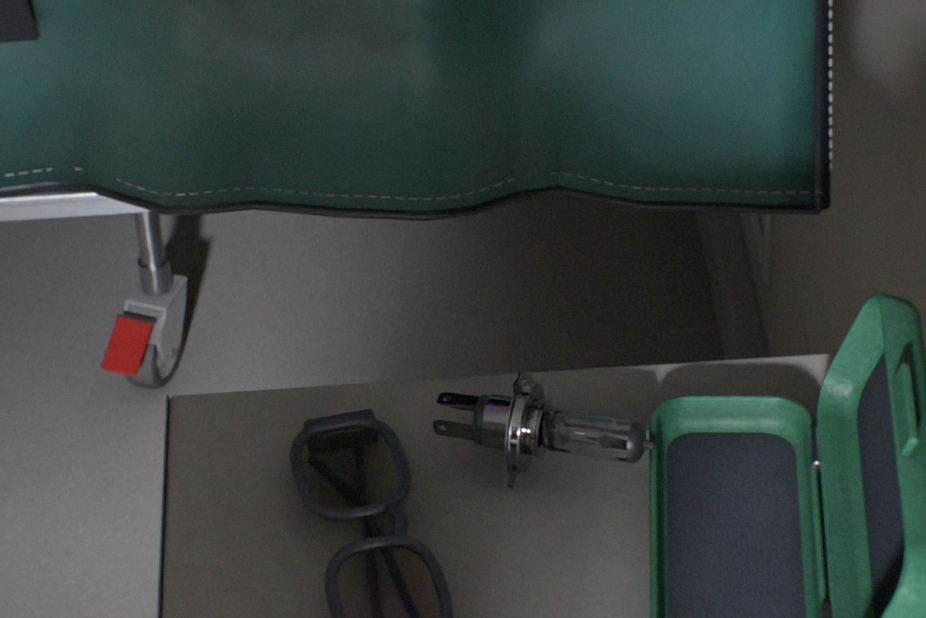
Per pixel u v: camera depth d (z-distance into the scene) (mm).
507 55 1535
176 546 1122
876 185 1814
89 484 2467
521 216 2741
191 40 1524
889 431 1087
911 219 1697
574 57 1538
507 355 2579
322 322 2628
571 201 2756
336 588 1068
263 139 1571
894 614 990
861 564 1070
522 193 1600
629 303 2630
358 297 2654
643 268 2670
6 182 1620
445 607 1057
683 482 1132
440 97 1538
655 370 1194
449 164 1569
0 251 2732
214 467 1158
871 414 1115
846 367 1133
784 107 1533
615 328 2603
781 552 1099
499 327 2611
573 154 1583
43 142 1605
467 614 1086
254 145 1575
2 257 2725
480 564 1107
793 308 2243
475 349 2588
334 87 1541
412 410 1180
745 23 1495
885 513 1066
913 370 1065
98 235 2746
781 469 1136
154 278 2507
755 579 1088
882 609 1040
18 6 1533
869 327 1119
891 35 1725
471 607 1089
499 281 2664
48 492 2461
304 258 2704
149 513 2435
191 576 1109
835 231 1999
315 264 2696
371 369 2572
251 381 2566
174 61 1534
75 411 2544
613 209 2744
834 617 1045
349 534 1124
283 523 1130
